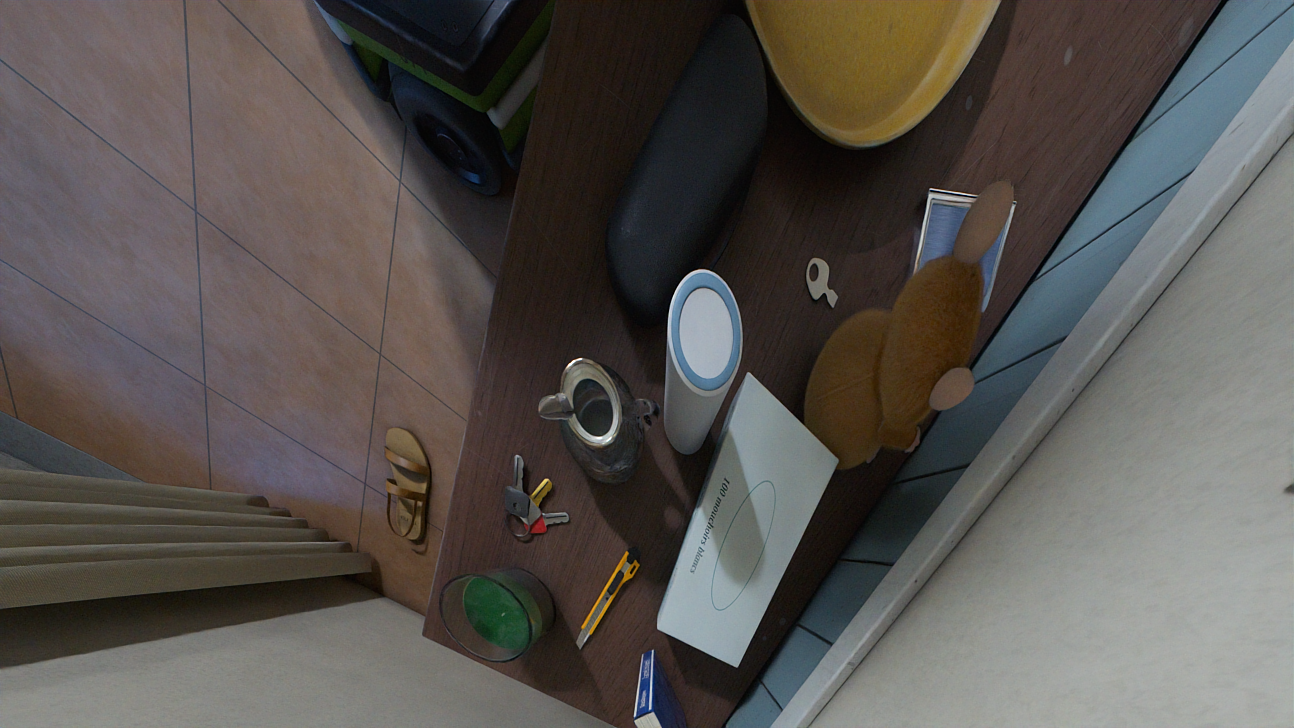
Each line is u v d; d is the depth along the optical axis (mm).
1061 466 218
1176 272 201
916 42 221
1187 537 153
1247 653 126
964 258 176
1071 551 193
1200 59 246
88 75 520
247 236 619
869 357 245
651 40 206
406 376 748
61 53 509
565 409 229
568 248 241
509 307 250
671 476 325
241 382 706
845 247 268
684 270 238
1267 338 156
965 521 257
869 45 218
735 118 205
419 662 845
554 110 211
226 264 630
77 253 595
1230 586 136
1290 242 163
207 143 567
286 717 557
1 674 399
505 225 669
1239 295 172
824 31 213
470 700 856
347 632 774
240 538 665
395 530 885
